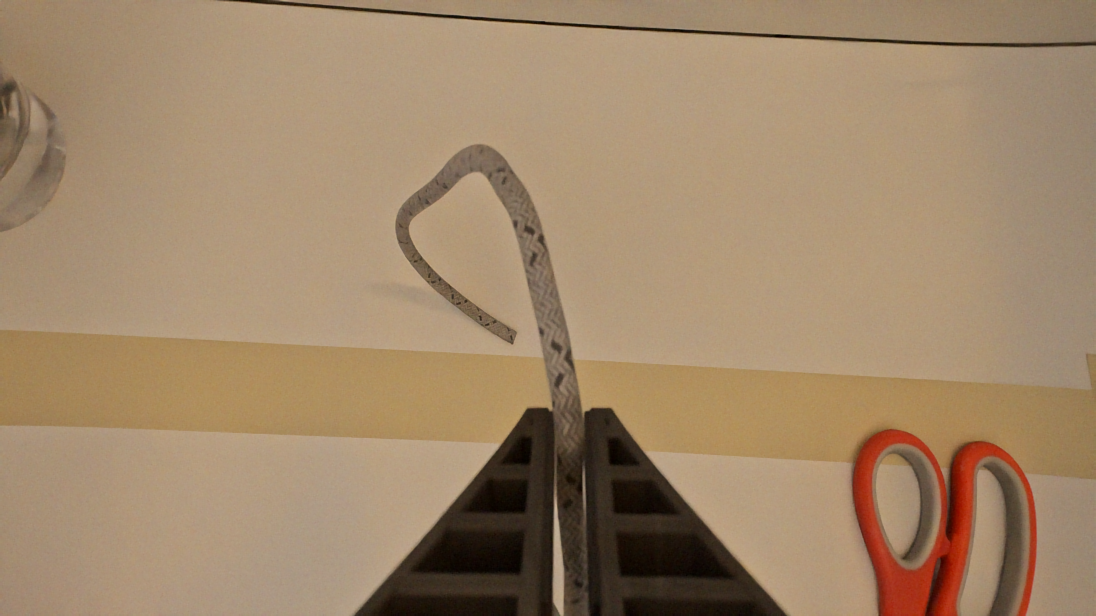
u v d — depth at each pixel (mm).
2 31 330
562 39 349
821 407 322
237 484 299
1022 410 328
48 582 287
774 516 311
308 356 311
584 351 320
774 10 340
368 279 319
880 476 318
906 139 351
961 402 327
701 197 338
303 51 338
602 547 91
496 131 337
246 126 329
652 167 339
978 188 348
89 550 290
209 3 340
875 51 359
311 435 304
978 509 318
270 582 292
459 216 328
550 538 95
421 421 309
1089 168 353
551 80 344
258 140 328
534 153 336
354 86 337
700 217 336
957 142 352
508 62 345
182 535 294
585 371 318
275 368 309
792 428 319
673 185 338
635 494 106
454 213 328
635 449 112
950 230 343
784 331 328
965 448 315
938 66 359
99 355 305
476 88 341
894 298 334
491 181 139
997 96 358
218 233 319
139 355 306
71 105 325
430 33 345
